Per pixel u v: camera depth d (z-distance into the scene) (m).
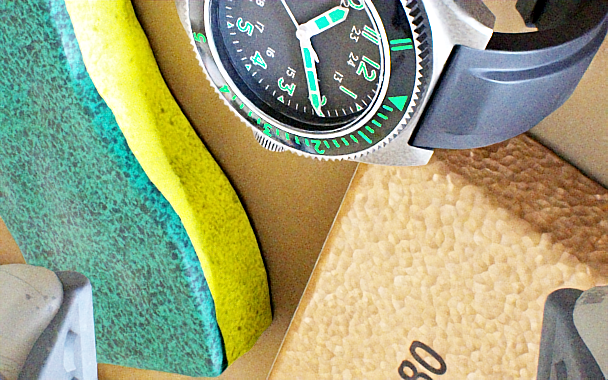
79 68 0.278
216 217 0.292
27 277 0.095
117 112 0.283
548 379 0.096
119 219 0.290
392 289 0.242
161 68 0.296
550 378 0.092
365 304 0.249
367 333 0.253
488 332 0.232
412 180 0.226
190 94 0.294
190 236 0.285
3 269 0.097
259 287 0.303
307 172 0.281
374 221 0.237
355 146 0.179
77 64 0.278
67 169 0.294
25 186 0.311
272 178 0.290
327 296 0.255
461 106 0.175
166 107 0.294
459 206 0.222
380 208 0.234
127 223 0.289
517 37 0.173
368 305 0.249
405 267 0.237
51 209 0.307
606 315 0.089
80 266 0.311
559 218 0.220
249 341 0.302
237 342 0.299
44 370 0.086
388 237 0.237
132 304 0.304
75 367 0.093
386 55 0.167
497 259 0.222
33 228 0.317
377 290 0.245
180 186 0.287
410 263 0.236
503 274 0.223
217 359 0.295
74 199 0.297
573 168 0.231
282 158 0.284
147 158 0.285
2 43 0.287
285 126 0.184
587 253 0.216
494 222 0.219
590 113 0.227
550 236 0.216
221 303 0.293
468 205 0.221
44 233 0.315
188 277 0.285
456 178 0.221
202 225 0.288
